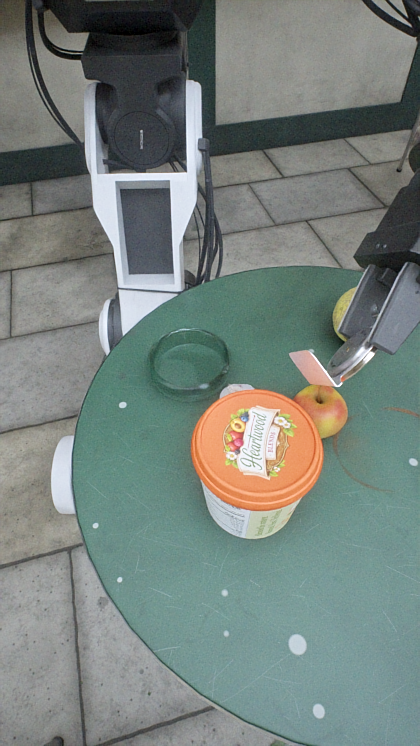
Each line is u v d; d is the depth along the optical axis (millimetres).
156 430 518
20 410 1413
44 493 1233
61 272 1857
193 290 676
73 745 891
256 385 558
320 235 2008
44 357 1555
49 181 2348
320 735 341
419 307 307
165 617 394
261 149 2555
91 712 924
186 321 633
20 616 1039
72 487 484
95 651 993
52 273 1854
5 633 1018
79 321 1669
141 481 477
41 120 2159
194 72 2171
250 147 2528
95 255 1930
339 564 421
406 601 400
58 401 1434
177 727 907
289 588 408
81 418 530
